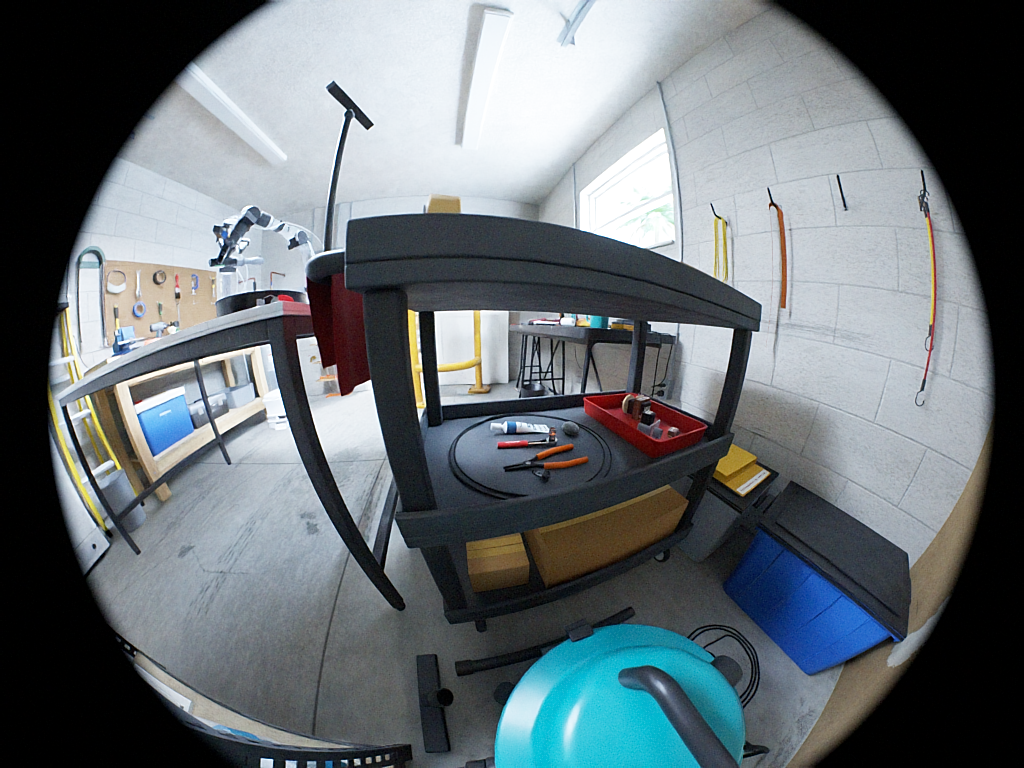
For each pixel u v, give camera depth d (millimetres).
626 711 85
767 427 600
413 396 237
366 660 283
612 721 79
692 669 108
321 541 598
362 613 404
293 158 773
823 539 227
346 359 254
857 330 251
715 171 537
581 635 219
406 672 284
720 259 690
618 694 105
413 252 166
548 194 2116
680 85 394
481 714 217
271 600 315
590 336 822
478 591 443
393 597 417
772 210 402
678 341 1007
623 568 482
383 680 248
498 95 749
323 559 531
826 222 239
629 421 643
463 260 181
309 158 864
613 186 1327
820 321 369
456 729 176
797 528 292
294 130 526
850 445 290
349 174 1278
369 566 365
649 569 582
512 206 2336
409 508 255
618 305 338
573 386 2160
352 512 775
